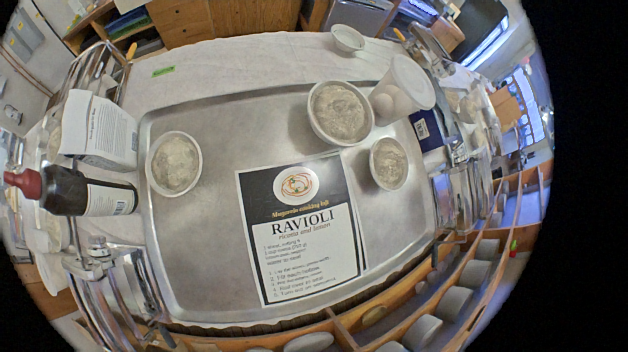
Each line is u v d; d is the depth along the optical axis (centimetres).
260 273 23.4
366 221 27.4
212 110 32.9
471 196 19.3
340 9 108.3
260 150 30.9
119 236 22.7
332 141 24.9
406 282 75.0
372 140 33.1
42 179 6.3
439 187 29.0
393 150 26.0
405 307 62.2
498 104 41.7
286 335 62.9
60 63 100.2
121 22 95.2
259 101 34.2
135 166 26.1
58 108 16.7
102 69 24.9
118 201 20.0
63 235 14.2
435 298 36.5
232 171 29.3
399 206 28.5
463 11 92.8
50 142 18.5
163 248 23.3
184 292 20.6
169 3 93.6
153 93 34.0
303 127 33.0
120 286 12.2
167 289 19.8
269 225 26.4
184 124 31.6
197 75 36.1
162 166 22.1
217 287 21.9
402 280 76.9
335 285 22.7
